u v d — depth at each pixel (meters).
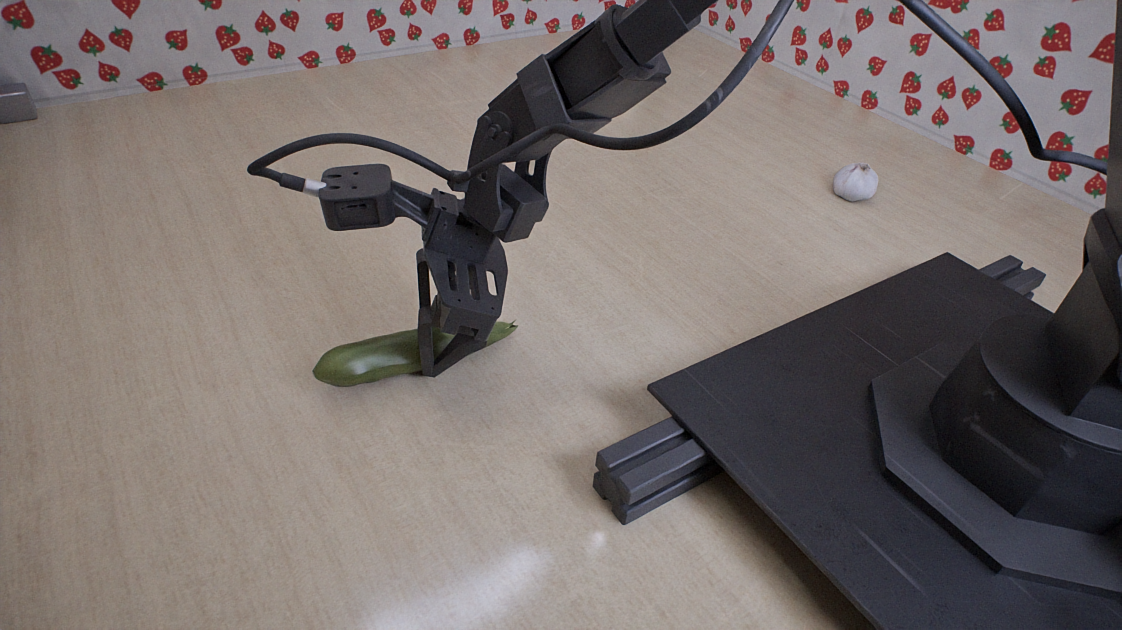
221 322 0.613
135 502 0.469
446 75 1.082
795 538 0.426
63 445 0.502
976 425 0.439
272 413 0.536
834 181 0.845
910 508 0.447
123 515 0.461
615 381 0.585
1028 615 0.395
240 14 0.977
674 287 0.692
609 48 0.398
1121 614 0.399
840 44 1.081
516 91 0.436
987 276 0.657
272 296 0.644
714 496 0.501
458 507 0.481
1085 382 0.396
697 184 0.859
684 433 0.498
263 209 0.757
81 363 0.565
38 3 0.852
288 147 0.433
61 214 0.727
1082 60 0.818
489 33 1.200
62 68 0.902
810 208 0.830
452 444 0.523
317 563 0.443
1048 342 0.456
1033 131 0.382
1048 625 0.391
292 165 0.835
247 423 0.527
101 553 0.440
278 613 0.417
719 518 0.487
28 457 0.492
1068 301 0.445
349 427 0.530
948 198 0.869
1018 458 0.421
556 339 0.622
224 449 0.507
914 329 0.589
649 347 0.621
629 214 0.794
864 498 0.451
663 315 0.657
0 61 0.864
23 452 0.495
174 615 0.412
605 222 0.778
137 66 0.946
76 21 0.882
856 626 0.432
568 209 0.795
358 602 0.425
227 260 0.683
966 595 0.402
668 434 0.491
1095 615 0.397
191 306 0.627
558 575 0.446
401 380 0.571
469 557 0.452
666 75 0.441
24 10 0.849
